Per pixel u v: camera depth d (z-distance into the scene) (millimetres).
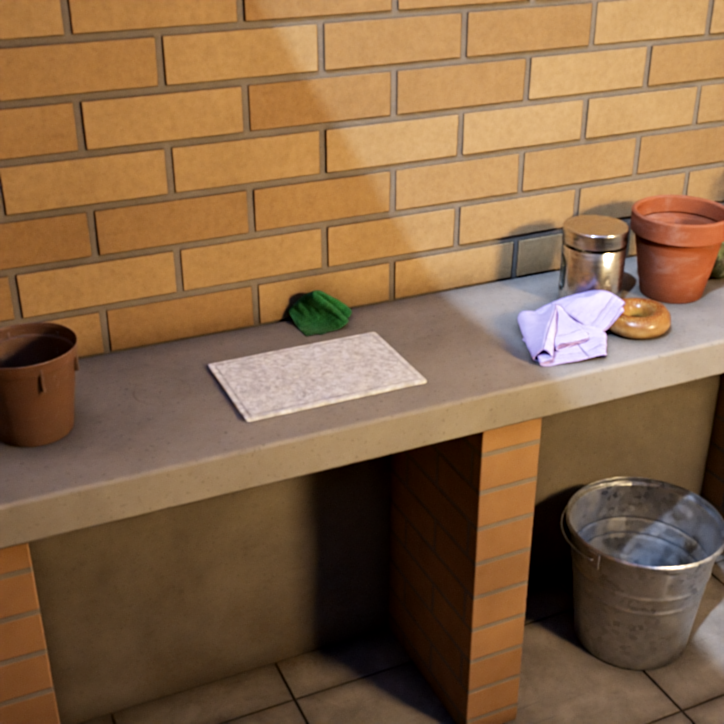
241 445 1314
